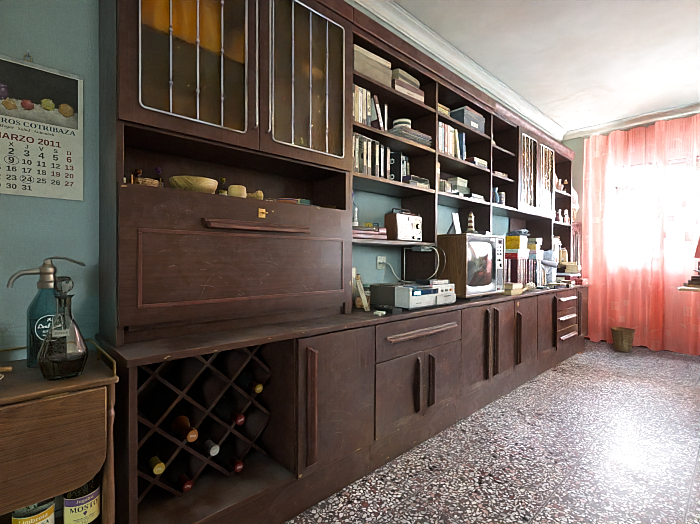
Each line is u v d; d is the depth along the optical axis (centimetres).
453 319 211.9
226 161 155.7
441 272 222.0
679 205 379.2
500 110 287.7
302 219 157.0
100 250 129.6
